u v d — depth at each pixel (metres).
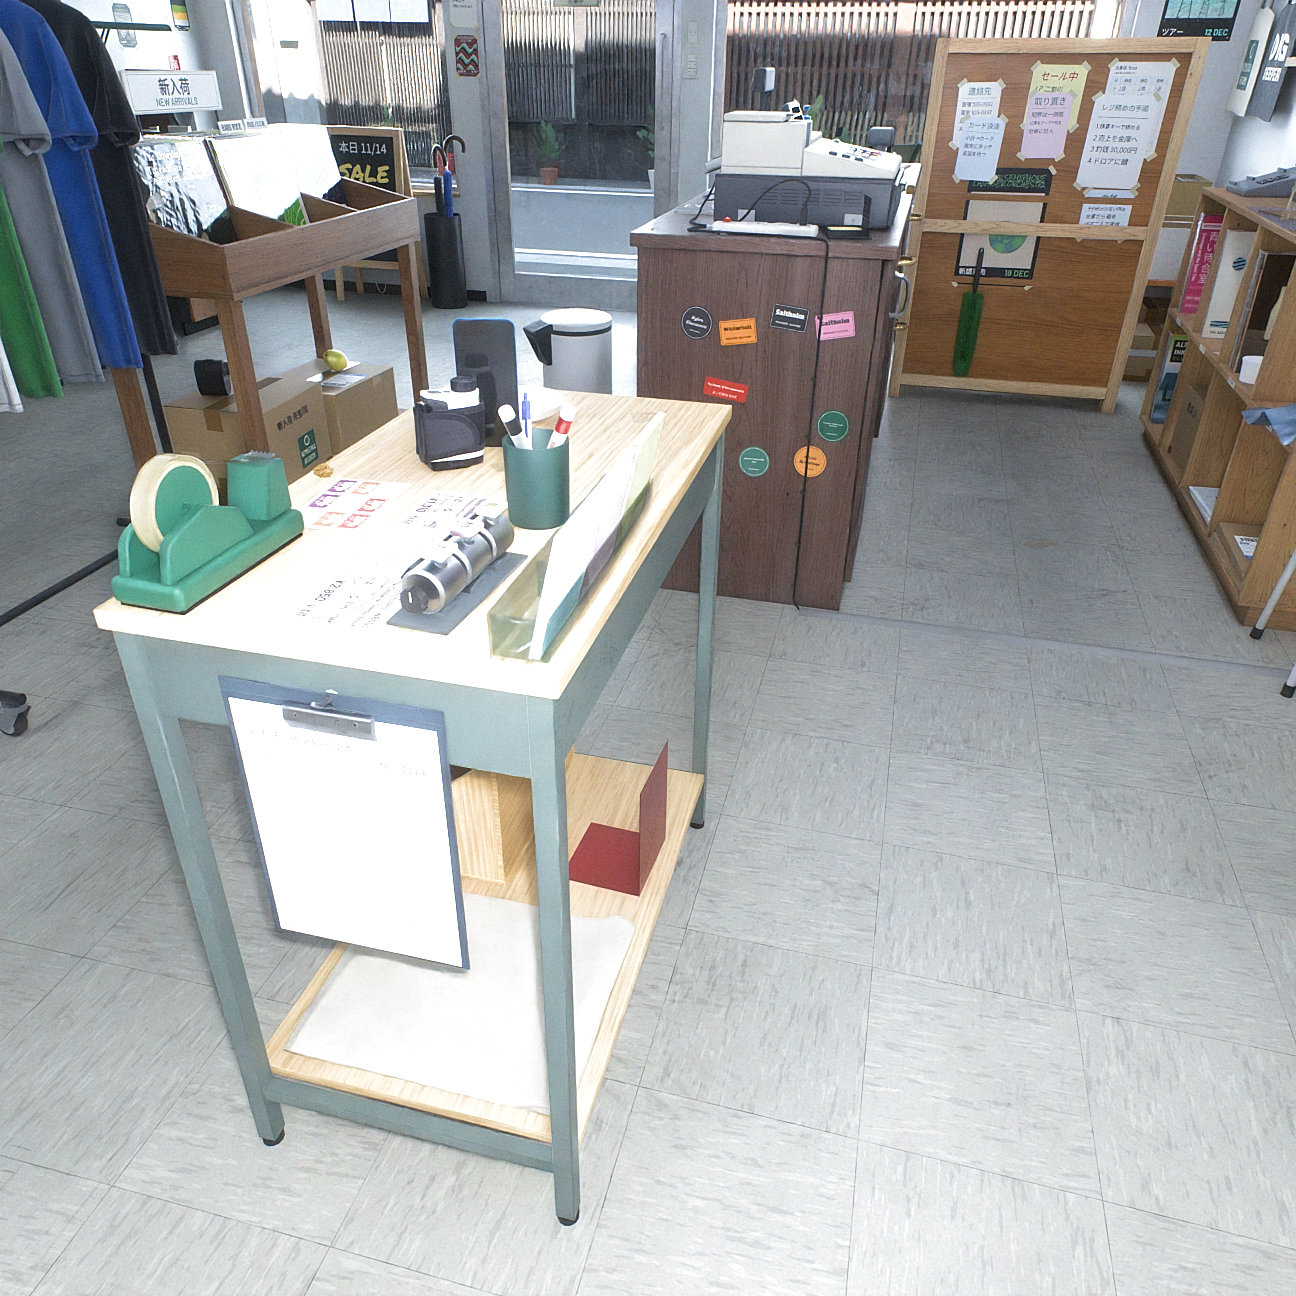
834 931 1.665
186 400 2.886
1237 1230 1.256
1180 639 2.525
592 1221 1.250
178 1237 1.231
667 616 2.598
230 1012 1.205
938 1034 1.494
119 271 2.157
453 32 5.232
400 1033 1.322
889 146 2.723
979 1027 1.506
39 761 2.040
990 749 2.112
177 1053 1.452
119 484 3.334
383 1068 1.278
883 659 2.424
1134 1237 1.245
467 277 5.841
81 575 2.438
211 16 5.503
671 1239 1.232
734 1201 1.273
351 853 1.008
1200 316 3.314
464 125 5.439
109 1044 1.465
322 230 2.839
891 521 3.152
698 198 2.847
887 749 2.107
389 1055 1.293
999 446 3.776
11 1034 1.480
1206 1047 1.484
